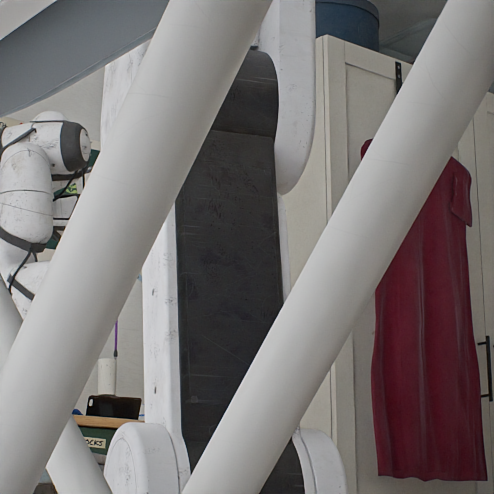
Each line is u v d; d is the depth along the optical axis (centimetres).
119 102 125.7
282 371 40.5
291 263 350.5
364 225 38.6
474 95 37.1
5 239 235.3
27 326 35.5
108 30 77.6
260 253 119.6
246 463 41.7
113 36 78.4
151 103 32.5
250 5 31.6
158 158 32.9
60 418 36.4
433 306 349.9
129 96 33.2
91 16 75.6
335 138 347.9
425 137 37.4
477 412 352.0
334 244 39.2
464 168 371.1
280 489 109.2
